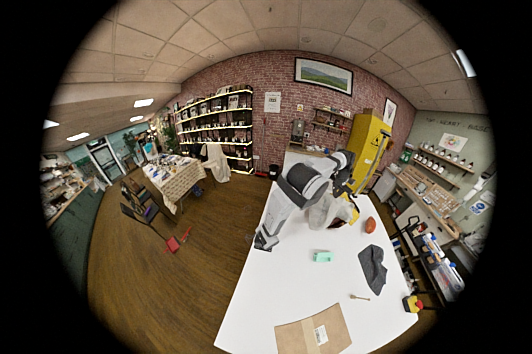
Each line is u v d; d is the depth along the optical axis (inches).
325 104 48.54
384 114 30.44
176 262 17.80
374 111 27.36
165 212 39.38
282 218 7.56
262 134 72.92
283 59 34.97
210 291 12.94
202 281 15.74
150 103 37.18
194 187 54.98
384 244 7.73
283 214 7.11
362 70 20.24
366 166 44.13
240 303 4.43
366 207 20.02
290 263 11.41
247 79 48.75
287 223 19.07
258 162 88.49
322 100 47.56
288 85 47.43
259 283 8.08
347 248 11.54
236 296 5.43
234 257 30.59
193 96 59.52
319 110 52.42
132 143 57.26
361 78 24.85
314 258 11.49
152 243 17.78
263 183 78.88
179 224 36.89
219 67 41.88
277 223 7.80
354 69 22.98
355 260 8.45
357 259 8.43
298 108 55.62
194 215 45.77
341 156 9.03
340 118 50.35
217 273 21.59
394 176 38.59
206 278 17.72
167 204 28.08
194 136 86.65
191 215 45.12
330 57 24.44
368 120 31.07
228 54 31.08
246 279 8.51
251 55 35.01
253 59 37.38
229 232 41.83
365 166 44.43
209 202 57.05
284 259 12.18
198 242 32.29
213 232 39.82
